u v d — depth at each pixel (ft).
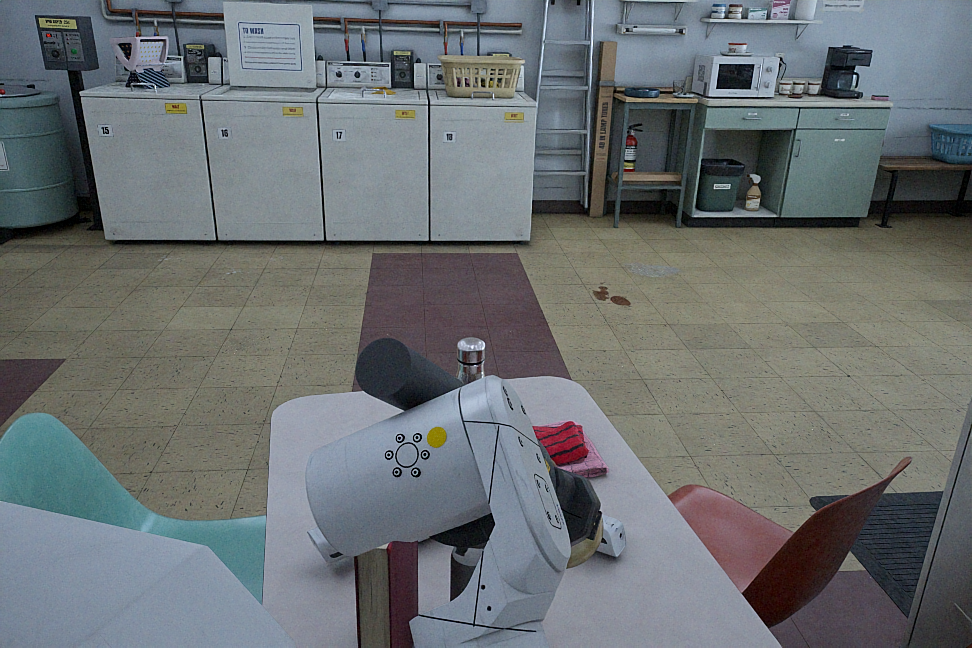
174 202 15.743
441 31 17.569
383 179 15.963
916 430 9.788
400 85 17.436
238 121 15.273
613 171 19.313
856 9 18.424
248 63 16.563
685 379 10.932
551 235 17.647
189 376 10.599
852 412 10.174
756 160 19.516
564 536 1.357
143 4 16.952
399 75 17.350
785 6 17.856
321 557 3.568
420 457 1.339
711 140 19.213
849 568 7.323
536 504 1.264
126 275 14.313
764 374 11.158
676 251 16.733
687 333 12.493
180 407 9.798
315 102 15.357
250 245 16.270
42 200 16.086
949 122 19.682
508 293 14.002
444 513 1.376
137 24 16.795
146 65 15.359
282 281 14.258
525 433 1.408
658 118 18.927
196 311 12.784
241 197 15.830
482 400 1.342
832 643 6.455
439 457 1.330
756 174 19.594
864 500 3.938
